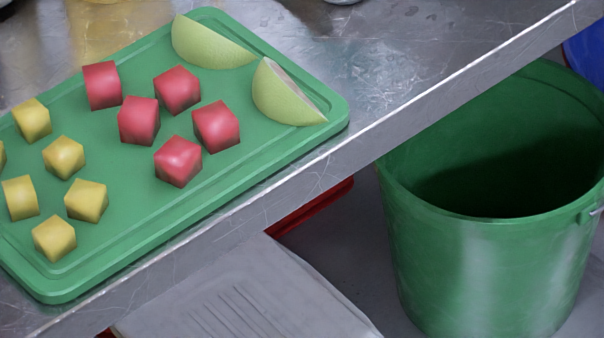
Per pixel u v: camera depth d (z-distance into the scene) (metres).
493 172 2.115
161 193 1.304
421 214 1.854
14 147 1.345
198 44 1.399
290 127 1.352
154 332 1.857
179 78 1.362
